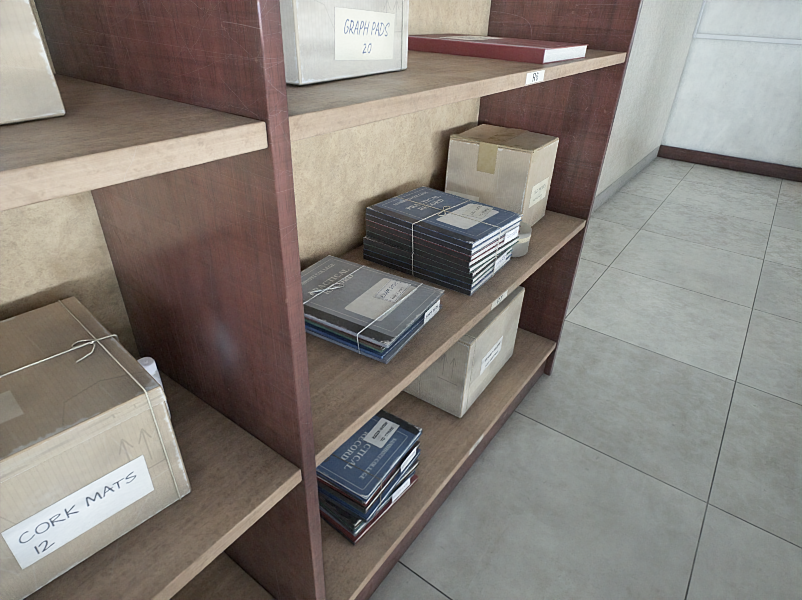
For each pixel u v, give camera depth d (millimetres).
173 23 429
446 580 1075
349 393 749
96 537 514
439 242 992
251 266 509
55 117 394
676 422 1511
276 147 422
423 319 915
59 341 556
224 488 598
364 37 629
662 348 1837
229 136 386
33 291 649
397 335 814
